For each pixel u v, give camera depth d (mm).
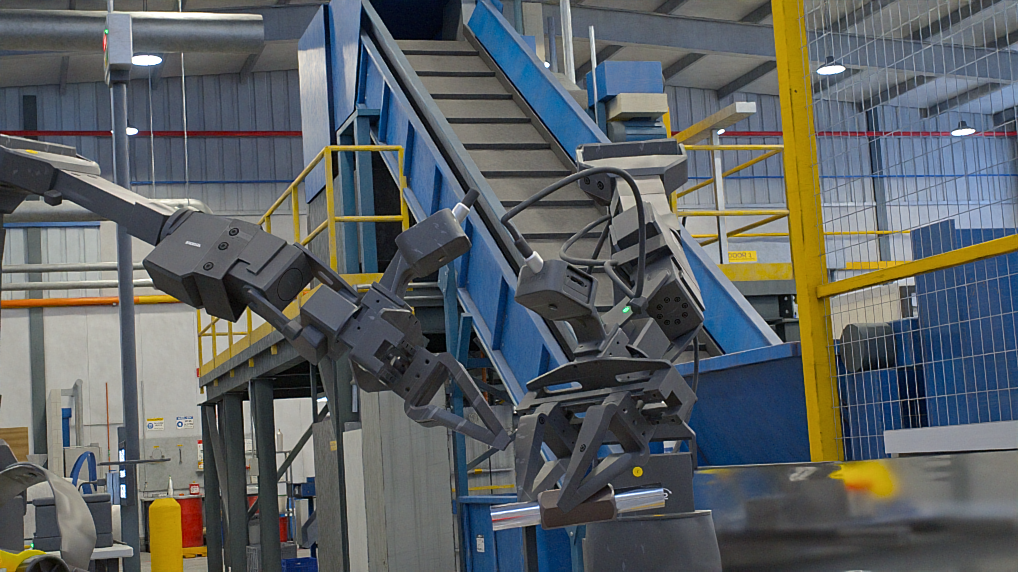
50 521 4856
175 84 27871
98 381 26836
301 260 1171
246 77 27830
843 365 5386
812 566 2236
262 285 1151
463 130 11068
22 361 26513
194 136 27817
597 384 1162
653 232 1256
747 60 28947
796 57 5253
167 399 27137
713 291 8697
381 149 11112
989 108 32331
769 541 2257
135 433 4655
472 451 11231
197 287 1190
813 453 5149
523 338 8781
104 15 15499
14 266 17561
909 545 2200
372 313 1146
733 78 30185
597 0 25540
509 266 8983
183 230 1204
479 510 9352
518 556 8651
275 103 28361
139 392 27014
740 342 8342
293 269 1167
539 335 8340
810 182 5209
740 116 11612
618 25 25360
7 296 26600
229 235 1189
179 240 1197
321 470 12379
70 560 796
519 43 11846
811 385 5149
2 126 26930
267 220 13595
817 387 5121
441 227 1143
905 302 23069
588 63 29030
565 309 1142
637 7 25886
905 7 25781
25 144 1316
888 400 5033
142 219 1224
